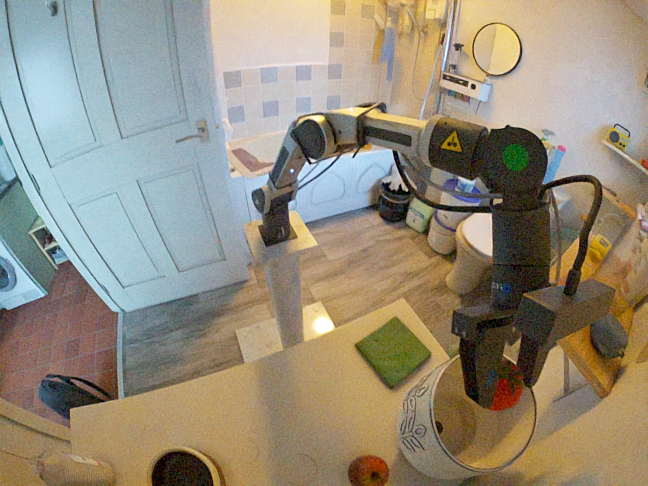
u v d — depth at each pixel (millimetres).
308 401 393
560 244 209
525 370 196
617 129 700
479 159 200
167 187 1026
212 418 355
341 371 435
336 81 2039
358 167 1932
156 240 1167
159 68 689
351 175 1956
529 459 216
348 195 2082
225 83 1663
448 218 1663
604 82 656
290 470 304
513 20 957
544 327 113
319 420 369
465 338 172
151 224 1098
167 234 1180
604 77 642
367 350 457
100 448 264
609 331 203
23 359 929
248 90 1785
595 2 430
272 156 2199
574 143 990
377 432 353
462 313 179
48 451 149
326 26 1647
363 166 1947
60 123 600
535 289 165
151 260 1236
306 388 410
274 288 776
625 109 608
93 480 185
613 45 493
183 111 851
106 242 1033
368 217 2168
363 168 1960
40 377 896
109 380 1035
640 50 361
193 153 979
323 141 318
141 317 1368
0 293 1032
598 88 707
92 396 722
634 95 522
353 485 262
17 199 1107
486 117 1519
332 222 2102
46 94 495
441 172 1800
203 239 1299
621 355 186
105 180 852
